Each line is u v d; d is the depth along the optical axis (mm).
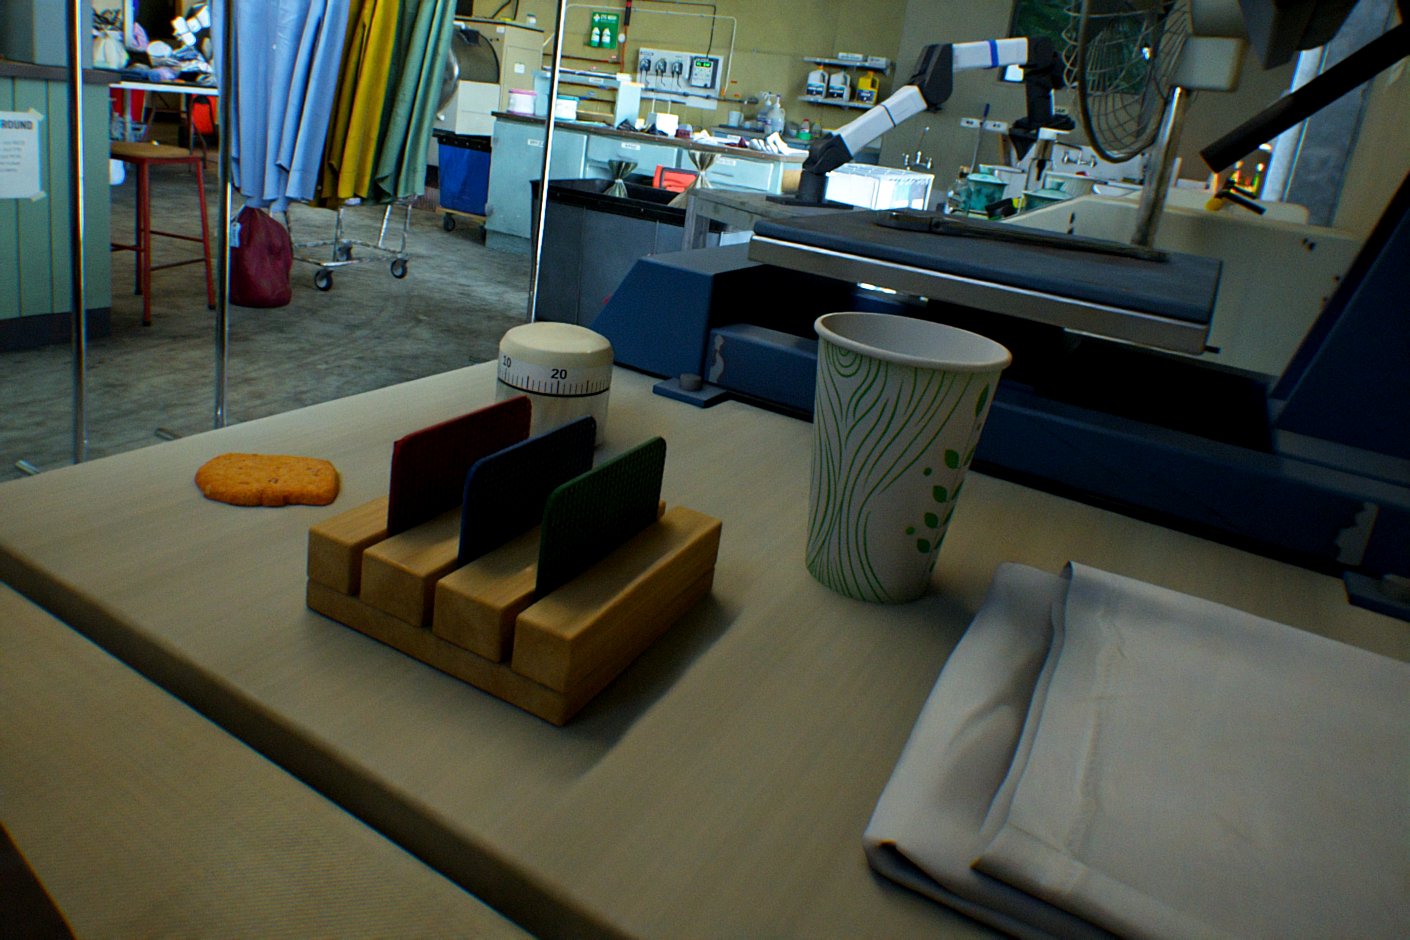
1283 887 244
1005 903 236
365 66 2170
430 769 269
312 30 2034
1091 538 491
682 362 653
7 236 3010
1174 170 7246
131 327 3509
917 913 241
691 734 298
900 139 8292
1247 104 6979
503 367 507
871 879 250
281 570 361
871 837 250
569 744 287
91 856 226
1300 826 262
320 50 2047
